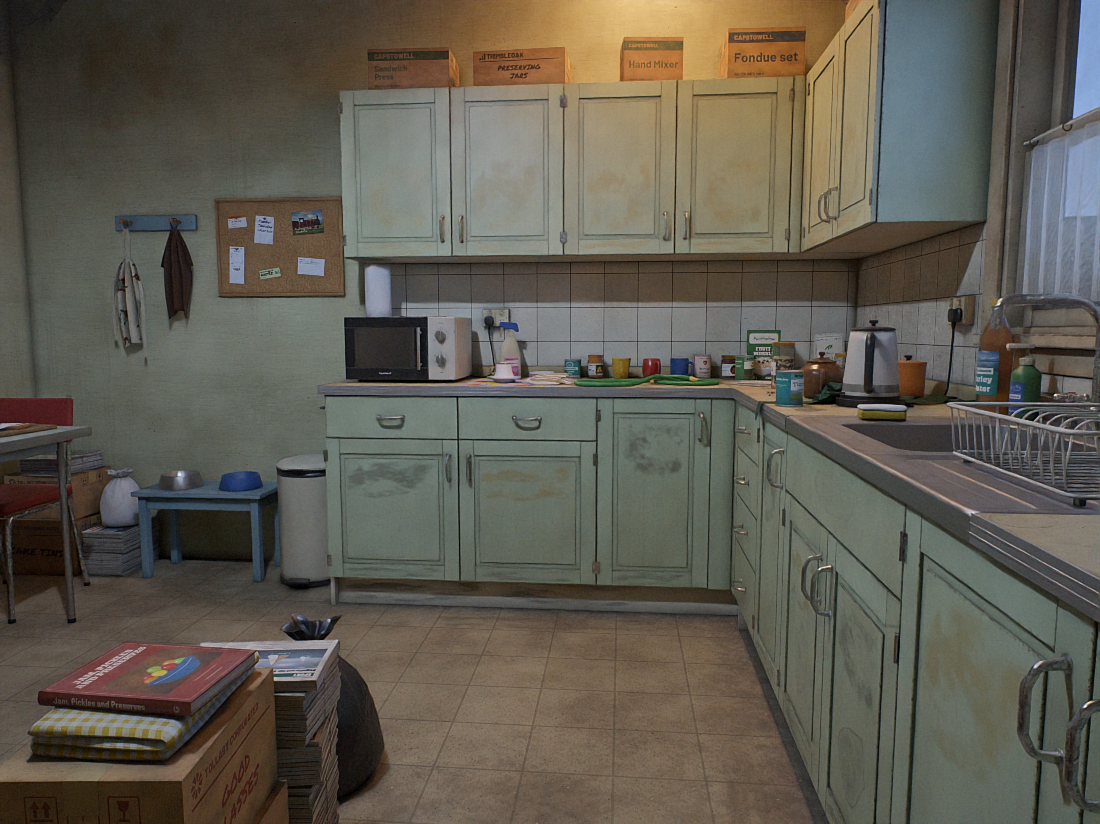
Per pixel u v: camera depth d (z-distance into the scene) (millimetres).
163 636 2839
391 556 3096
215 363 3707
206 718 1216
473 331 3565
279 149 3565
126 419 3781
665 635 2842
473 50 3434
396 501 3069
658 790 1886
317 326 3639
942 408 2122
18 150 3685
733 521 2927
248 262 3628
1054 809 756
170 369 3732
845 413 1999
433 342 3138
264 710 1379
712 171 3085
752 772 1962
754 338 3290
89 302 3734
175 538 3711
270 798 1390
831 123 2658
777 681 2060
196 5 3529
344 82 3503
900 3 2143
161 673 1235
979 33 2132
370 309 3343
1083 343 1665
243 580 3474
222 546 3806
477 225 3198
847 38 2469
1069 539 798
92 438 3809
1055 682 757
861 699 1367
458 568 3072
